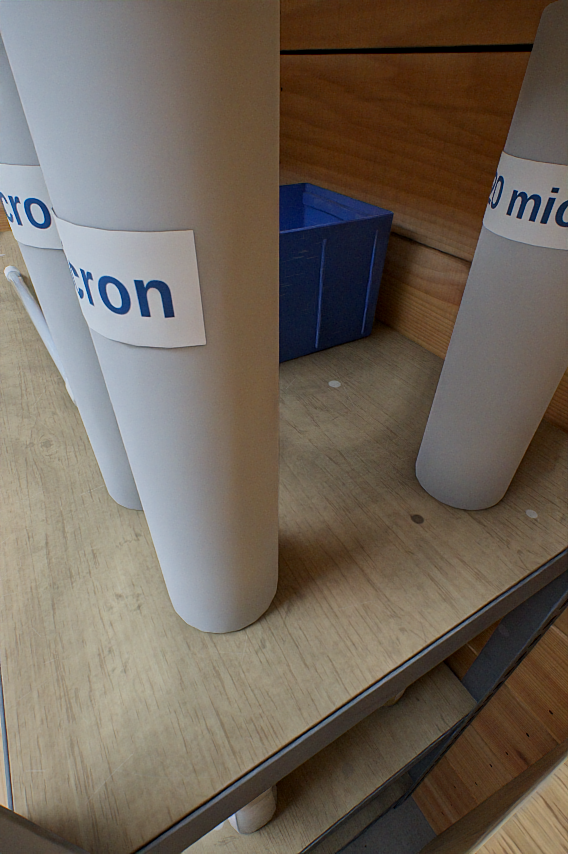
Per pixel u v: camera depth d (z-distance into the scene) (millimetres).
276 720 200
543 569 263
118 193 97
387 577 256
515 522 287
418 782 792
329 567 260
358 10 409
